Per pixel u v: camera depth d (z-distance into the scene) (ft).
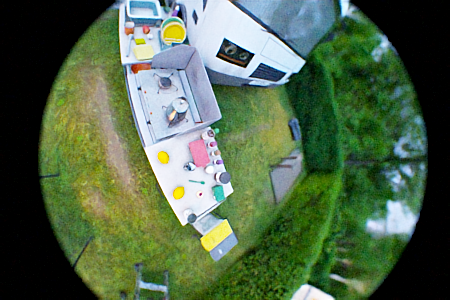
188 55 2.434
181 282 4.317
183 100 2.144
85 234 2.270
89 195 2.666
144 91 2.159
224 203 6.407
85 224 2.366
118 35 2.899
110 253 2.744
